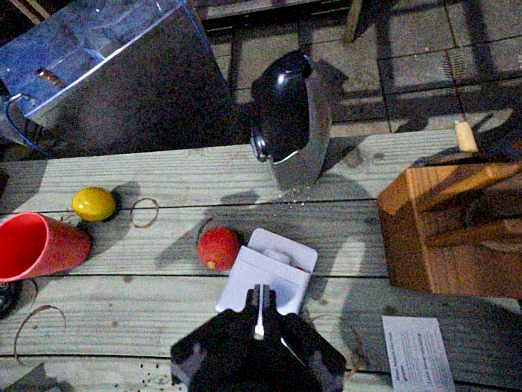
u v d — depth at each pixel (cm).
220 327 19.0
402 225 31.6
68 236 41.9
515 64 125.9
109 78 55.4
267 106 24.3
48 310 44.7
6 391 41.6
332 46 148.7
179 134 82.1
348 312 36.9
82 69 52.6
